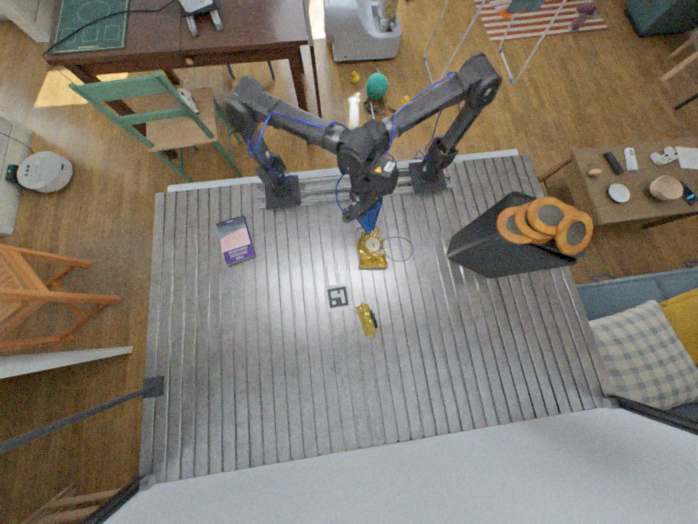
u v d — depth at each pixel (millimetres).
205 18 1135
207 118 1339
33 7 1936
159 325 807
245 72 1990
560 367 799
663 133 1948
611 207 1308
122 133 1824
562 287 864
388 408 758
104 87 930
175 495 634
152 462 714
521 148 1880
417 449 688
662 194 1267
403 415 754
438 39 2130
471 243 697
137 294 1544
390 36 1875
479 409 763
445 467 600
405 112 547
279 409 749
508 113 1957
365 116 1916
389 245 898
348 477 612
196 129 1320
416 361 793
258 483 637
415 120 546
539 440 653
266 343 794
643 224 1732
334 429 740
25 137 1759
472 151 1863
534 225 526
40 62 1963
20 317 1124
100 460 1328
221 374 775
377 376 779
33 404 1384
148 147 1286
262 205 893
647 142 1416
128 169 1753
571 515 434
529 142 1895
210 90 1385
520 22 2199
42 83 1914
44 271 1564
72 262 1472
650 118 1981
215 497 606
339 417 748
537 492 491
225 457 716
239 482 651
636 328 1020
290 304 826
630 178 1355
